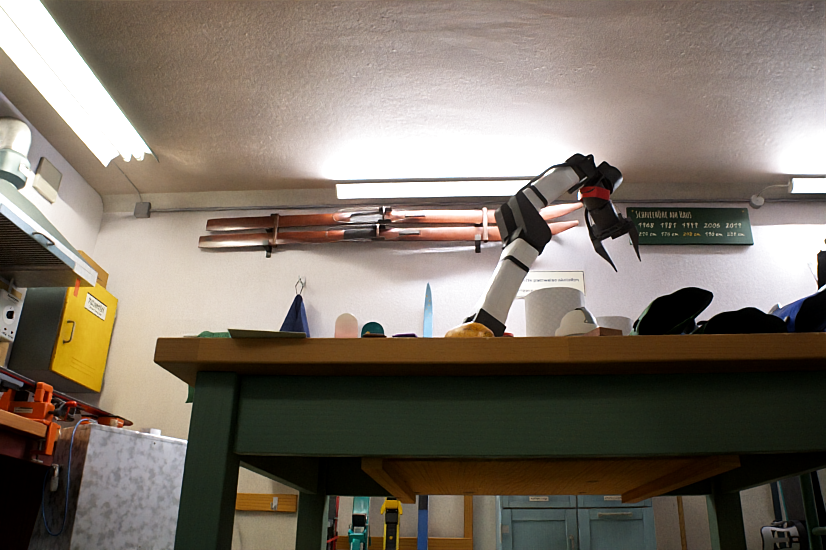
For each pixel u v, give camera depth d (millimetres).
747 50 2546
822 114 2897
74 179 3441
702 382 899
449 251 3487
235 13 2432
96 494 1928
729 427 871
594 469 1047
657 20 2422
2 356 2822
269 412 923
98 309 3261
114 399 3277
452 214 3506
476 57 2643
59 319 2956
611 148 3207
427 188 3488
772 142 3113
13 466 2531
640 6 2362
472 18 2447
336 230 3582
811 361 853
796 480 2623
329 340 897
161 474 2114
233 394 918
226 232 3624
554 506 2561
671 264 3374
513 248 1333
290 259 3530
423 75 2751
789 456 1116
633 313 3282
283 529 2975
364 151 3277
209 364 903
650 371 900
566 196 3554
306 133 3142
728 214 3445
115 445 2015
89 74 2634
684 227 3431
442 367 891
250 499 3017
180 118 3035
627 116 2970
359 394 926
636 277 3358
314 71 2735
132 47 2595
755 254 3364
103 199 3717
